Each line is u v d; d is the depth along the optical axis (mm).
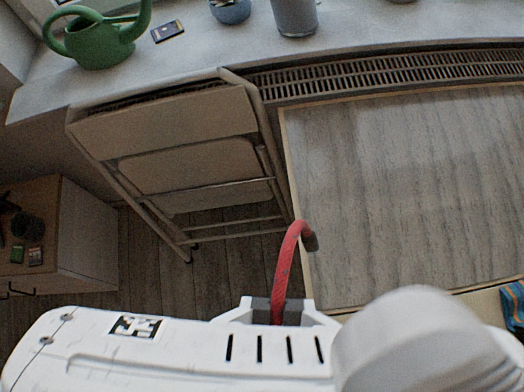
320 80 881
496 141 737
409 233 700
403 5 748
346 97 882
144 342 143
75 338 139
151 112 804
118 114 797
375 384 51
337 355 62
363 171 758
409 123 781
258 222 1544
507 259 650
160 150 933
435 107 786
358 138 785
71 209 1216
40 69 855
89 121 804
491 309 626
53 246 1080
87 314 159
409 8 742
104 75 796
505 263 648
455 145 748
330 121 809
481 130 751
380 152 767
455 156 739
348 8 763
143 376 125
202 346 145
